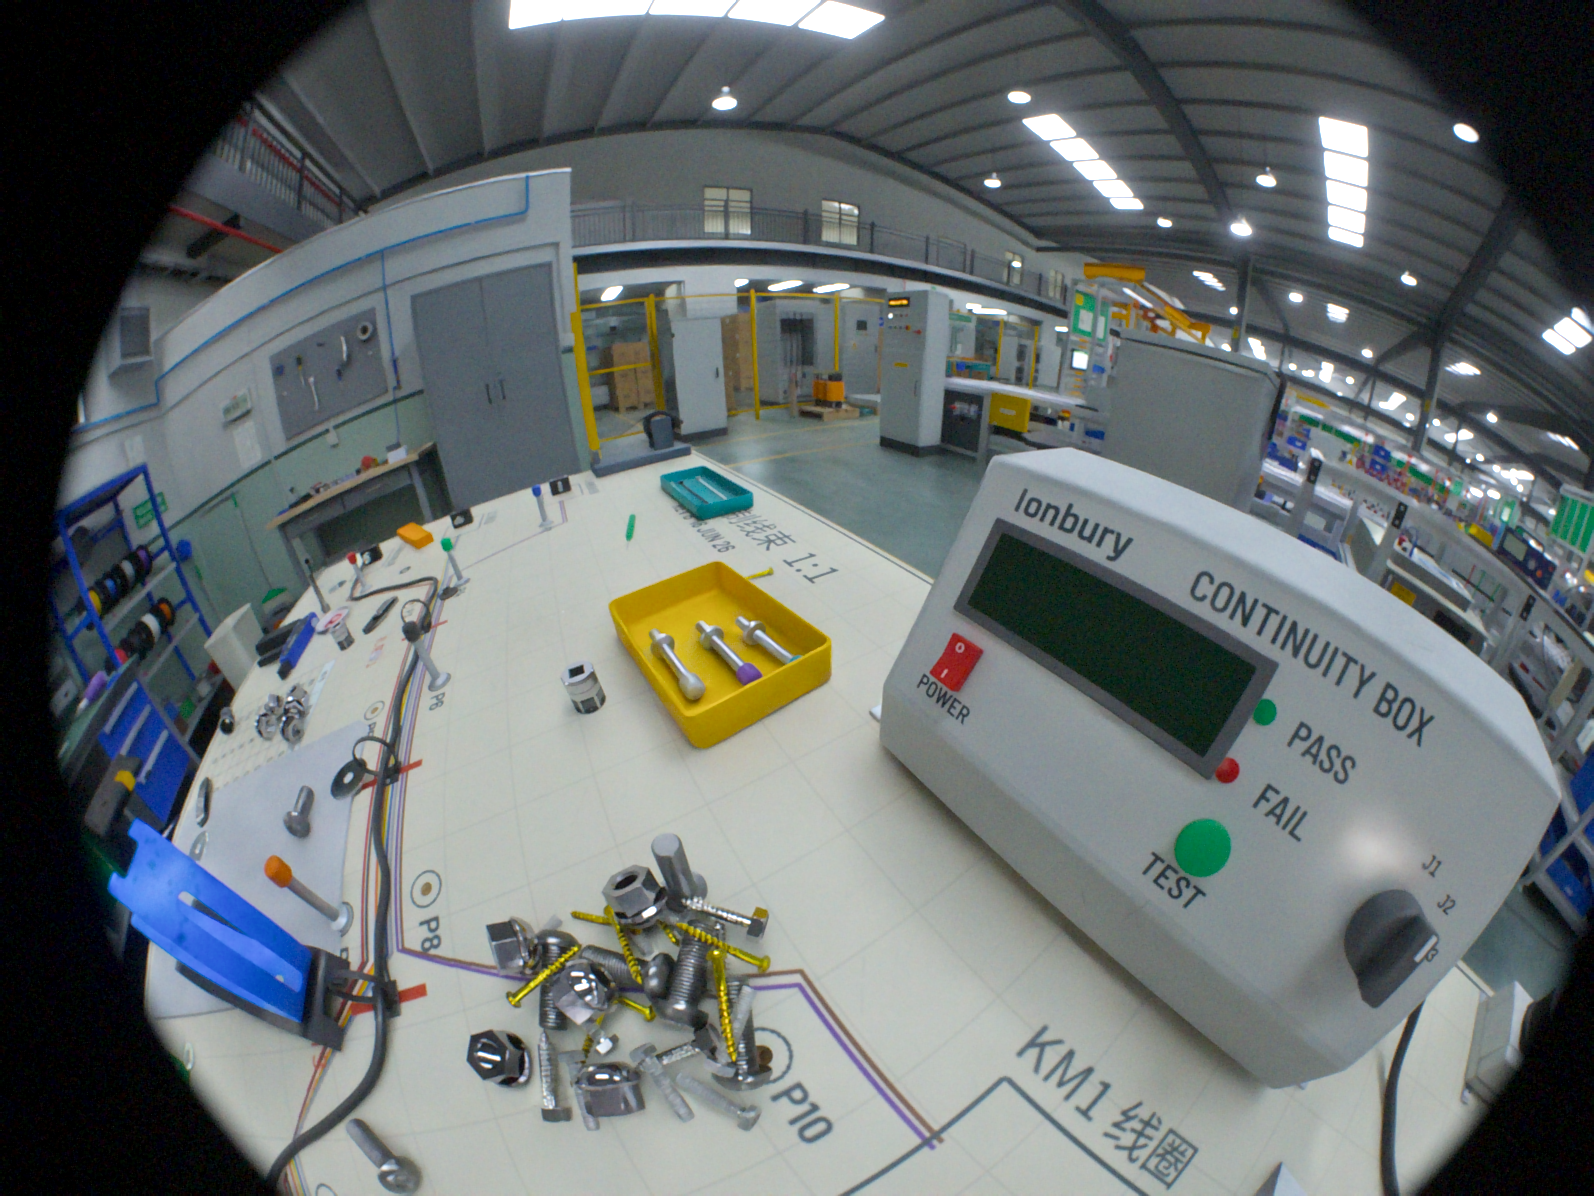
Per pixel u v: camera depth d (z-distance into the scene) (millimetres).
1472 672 53
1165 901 108
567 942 128
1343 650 80
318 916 99
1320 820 78
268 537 1415
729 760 229
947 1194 69
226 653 878
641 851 181
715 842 189
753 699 240
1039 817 146
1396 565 710
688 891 156
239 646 958
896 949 150
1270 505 2028
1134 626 128
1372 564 719
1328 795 77
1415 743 58
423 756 207
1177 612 118
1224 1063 85
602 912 154
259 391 976
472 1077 79
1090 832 131
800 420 5890
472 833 173
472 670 279
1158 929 108
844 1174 77
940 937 154
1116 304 6728
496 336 1789
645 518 520
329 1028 56
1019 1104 95
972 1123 91
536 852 172
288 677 245
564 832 184
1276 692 94
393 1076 61
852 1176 77
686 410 4679
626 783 212
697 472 646
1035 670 154
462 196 1327
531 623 332
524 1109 76
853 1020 127
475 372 1818
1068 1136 80
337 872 124
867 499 3060
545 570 412
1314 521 3932
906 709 196
